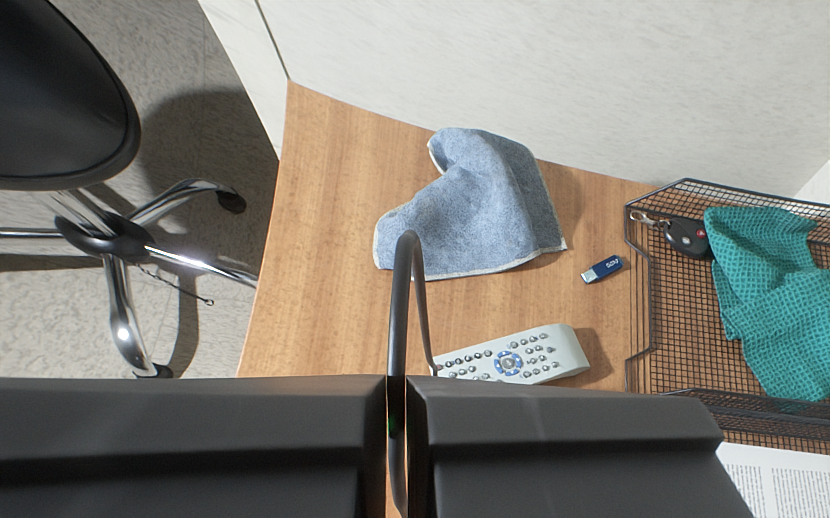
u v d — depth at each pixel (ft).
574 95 2.217
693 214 2.066
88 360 3.590
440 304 1.662
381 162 1.765
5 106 2.555
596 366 1.743
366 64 2.172
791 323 1.889
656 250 1.964
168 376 3.606
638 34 2.013
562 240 1.844
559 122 2.334
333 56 2.167
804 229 2.043
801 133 2.400
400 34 2.063
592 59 2.087
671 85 2.177
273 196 4.232
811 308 1.893
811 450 1.862
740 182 2.643
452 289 1.690
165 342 3.711
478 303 1.699
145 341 3.688
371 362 1.545
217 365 3.738
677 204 2.060
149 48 4.337
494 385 0.217
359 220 1.679
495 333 1.681
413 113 2.335
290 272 1.568
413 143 1.821
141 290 3.785
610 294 1.849
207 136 4.245
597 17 1.968
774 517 1.704
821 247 2.185
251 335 1.483
